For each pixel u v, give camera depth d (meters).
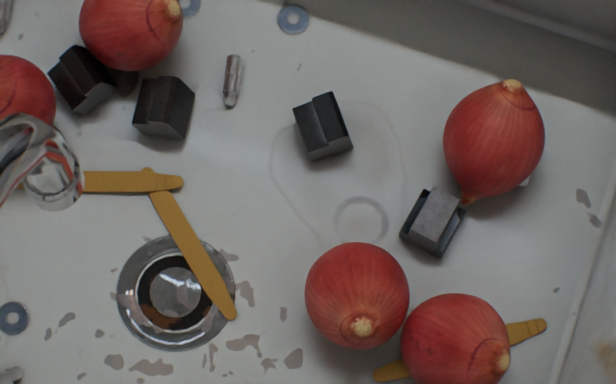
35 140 0.562
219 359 1.071
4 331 1.075
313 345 1.074
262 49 1.137
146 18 1.068
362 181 1.108
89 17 1.081
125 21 1.068
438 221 1.067
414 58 1.135
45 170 0.591
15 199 1.104
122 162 1.112
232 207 1.102
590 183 1.108
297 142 1.116
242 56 1.135
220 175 1.109
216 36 1.140
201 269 1.086
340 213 1.101
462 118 1.055
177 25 1.081
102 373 1.068
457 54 1.136
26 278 1.087
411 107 1.124
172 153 1.114
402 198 1.105
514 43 1.139
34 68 1.055
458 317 1.006
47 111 1.053
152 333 1.075
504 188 1.066
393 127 1.120
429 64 1.134
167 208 1.099
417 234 1.067
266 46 1.138
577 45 1.138
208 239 1.096
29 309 1.081
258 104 1.125
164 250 1.092
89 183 1.102
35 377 1.067
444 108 1.124
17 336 1.076
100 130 1.119
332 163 1.112
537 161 1.064
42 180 0.607
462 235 1.097
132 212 1.101
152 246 1.093
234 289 1.084
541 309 1.082
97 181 1.103
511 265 1.091
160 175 1.104
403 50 1.137
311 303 1.028
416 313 1.027
